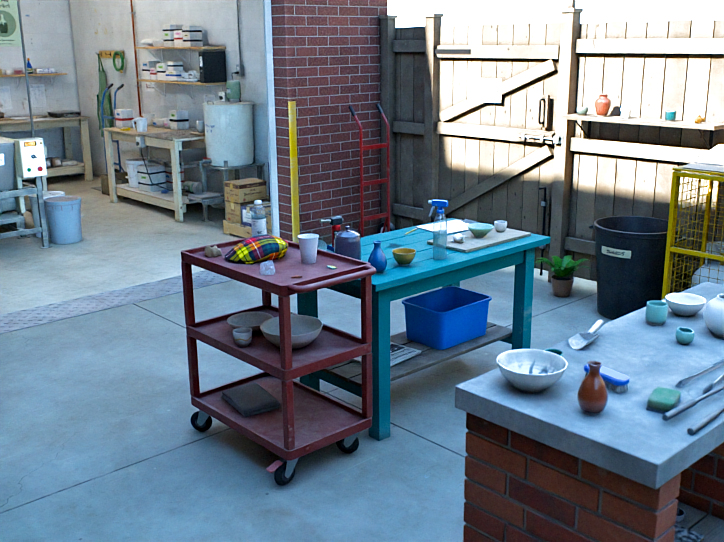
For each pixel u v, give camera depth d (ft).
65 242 23.841
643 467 6.353
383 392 11.856
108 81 33.234
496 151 20.378
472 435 7.834
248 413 11.681
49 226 23.831
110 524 9.997
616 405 7.257
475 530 8.059
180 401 13.383
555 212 19.204
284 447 10.586
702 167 15.044
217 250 11.594
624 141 17.907
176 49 29.025
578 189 18.982
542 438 7.038
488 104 20.291
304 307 12.736
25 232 22.985
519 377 7.367
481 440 7.757
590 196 18.783
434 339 13.401
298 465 11.340
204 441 12.042
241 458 11.544
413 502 10.411
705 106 16.465
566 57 18.233
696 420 6.961
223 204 25.717
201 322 12.073
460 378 14.185
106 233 25.102
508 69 19.661
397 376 12.401
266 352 11.053
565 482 7.105
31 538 9.730
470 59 20.443
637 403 7.293
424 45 21.434
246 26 25.772
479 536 8.018
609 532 6.862
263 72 25.567
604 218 17.552
